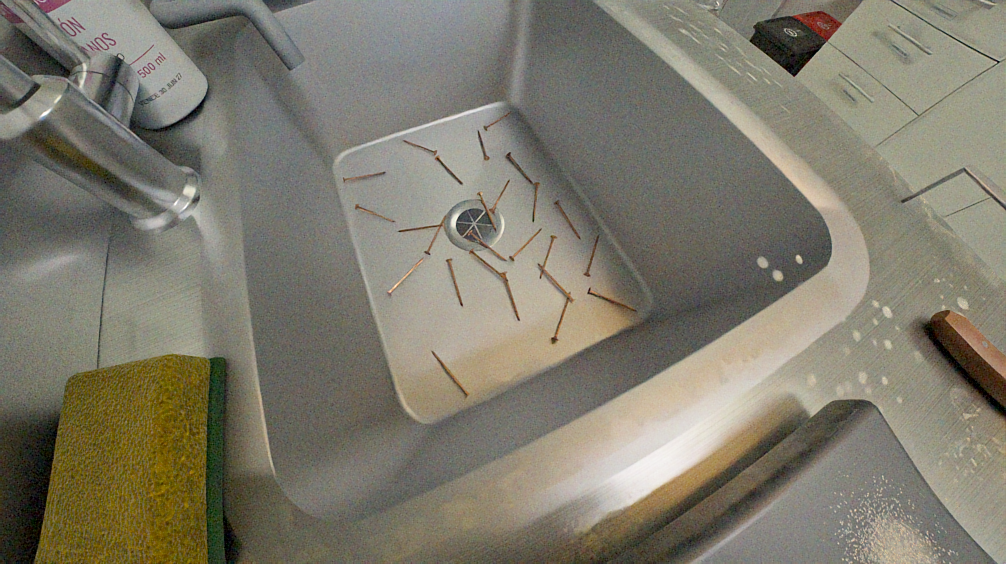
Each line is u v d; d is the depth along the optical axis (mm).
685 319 230
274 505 113
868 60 884
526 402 208
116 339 144
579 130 369
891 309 144
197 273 161
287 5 283
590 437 124
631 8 273
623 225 356
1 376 96
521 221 395
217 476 114
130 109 157
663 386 131
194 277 160
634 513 112
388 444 216
